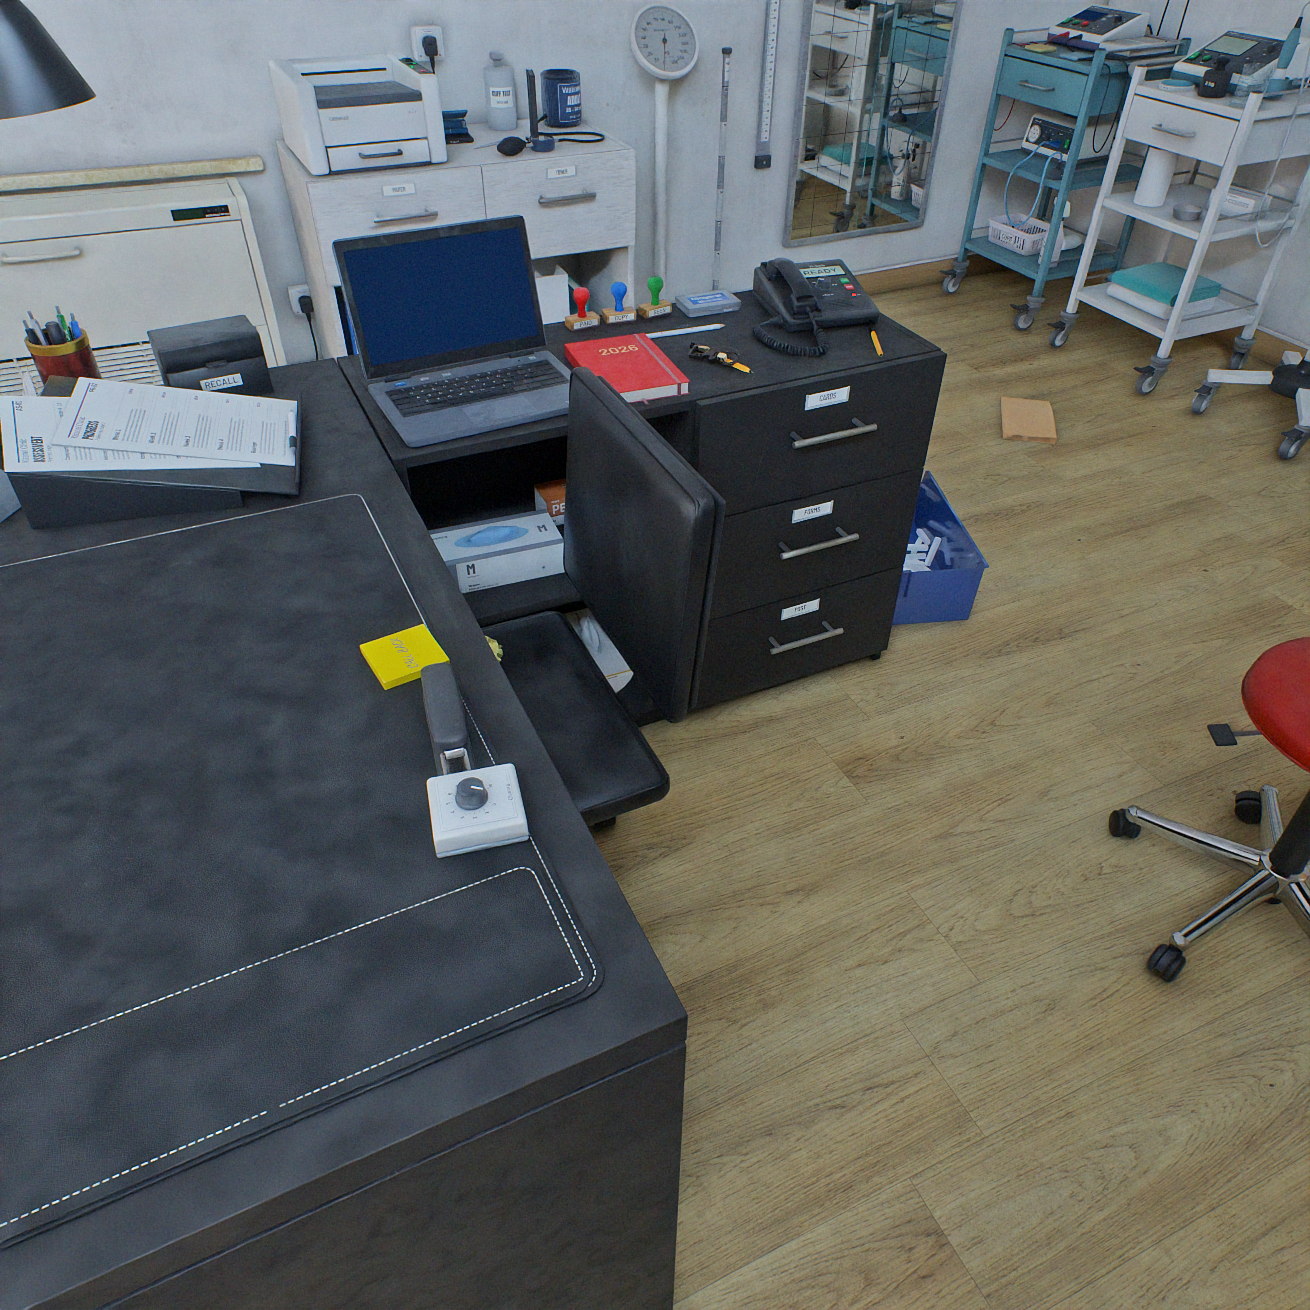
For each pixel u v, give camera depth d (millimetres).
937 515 2558
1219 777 2026
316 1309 823
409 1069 770
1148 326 3305
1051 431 3123
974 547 2357
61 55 1162
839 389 1762
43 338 1547
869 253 3949
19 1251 680
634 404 1654
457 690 1023
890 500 1981
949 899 1788
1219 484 2915
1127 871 1842
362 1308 858
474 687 1111
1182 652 2327
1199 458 3032
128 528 1349
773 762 2042
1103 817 1940
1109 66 3264
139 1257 677
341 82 2725
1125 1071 1551
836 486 1896
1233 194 3158
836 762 2044
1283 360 3311
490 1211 858
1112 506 2819
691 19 3172
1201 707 2184
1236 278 3590
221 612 1206
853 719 2142
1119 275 3437
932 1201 1402
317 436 1555
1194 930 1644
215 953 847
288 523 1358
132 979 829
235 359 1608
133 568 1273
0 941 856
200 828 950
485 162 2732
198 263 2758
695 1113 1490
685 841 1882
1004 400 3318
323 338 3117
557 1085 785
